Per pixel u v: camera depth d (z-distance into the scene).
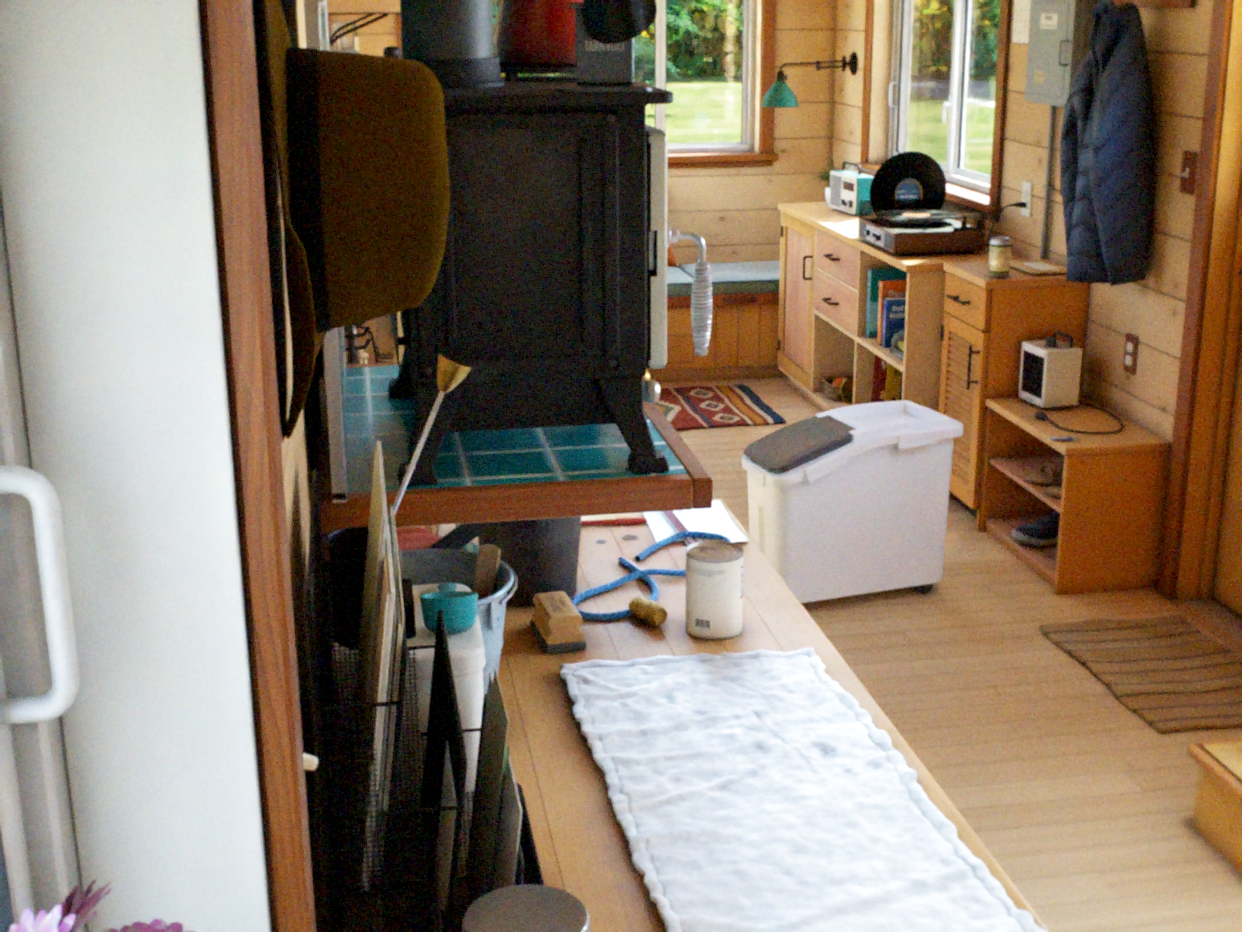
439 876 1.207
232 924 0.746
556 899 1.110
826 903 1.422
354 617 1.390
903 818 1.568
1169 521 4.459
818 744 1.727
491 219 1.617
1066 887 3.052
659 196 1.649
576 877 1.480
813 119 7.412
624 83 1.622
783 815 1.576
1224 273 4.223
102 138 0.638
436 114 1.074
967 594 4.549
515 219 1.621
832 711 1.802
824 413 4.493
